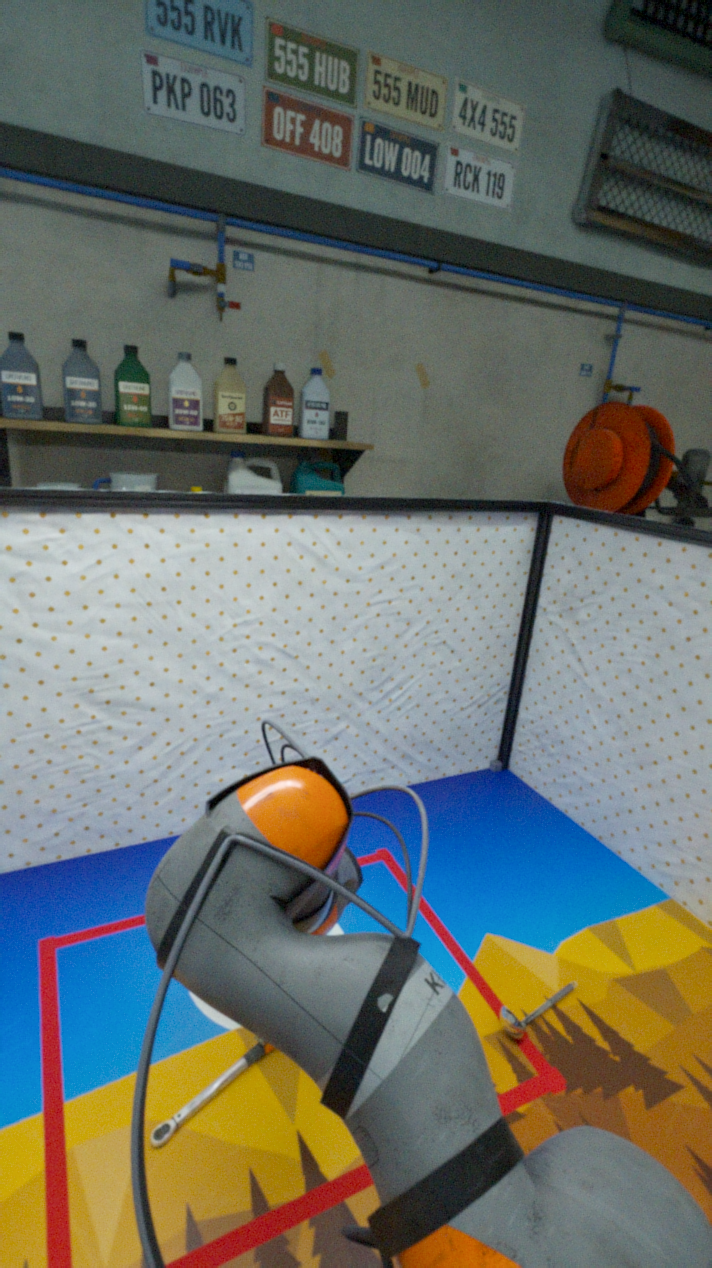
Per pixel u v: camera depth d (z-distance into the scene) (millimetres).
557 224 2347
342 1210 811
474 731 1852
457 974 1180
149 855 1435
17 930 1203
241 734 1500
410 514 1507
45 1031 1013
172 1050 998
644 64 2285
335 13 1825
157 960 543
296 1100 939
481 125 2106
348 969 509
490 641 1762
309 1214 804
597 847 1587
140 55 1667
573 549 1620
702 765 1333
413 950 533
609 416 2267
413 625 1622
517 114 2145
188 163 1793
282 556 1395
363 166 1991
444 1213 410
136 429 1690
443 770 1848
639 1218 419
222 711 1456
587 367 2627
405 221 2085
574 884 1447
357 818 1631
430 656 1682
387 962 515
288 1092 949
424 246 2140
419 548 1551
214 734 1467
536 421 2608
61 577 1205
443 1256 401
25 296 1739
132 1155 410
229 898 538
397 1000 490
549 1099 968
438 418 2409
